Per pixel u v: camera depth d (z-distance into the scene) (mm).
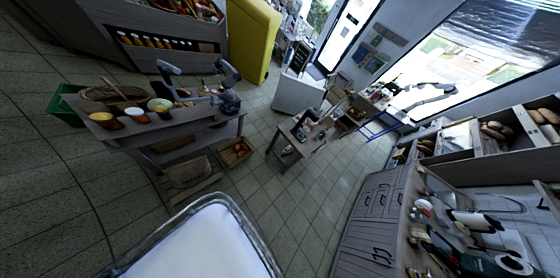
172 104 1399
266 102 3209
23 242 1403
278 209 1983
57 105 1729
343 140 3467
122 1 1961
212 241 760
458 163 2304
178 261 704
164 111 1189
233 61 3221
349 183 2740
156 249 737
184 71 2668
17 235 1414
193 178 1556
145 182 1708
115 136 1102
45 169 1616
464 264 1511
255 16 2503
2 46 2110
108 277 649
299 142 1683
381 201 2064
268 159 2355
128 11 2020
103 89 1330
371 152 3579
